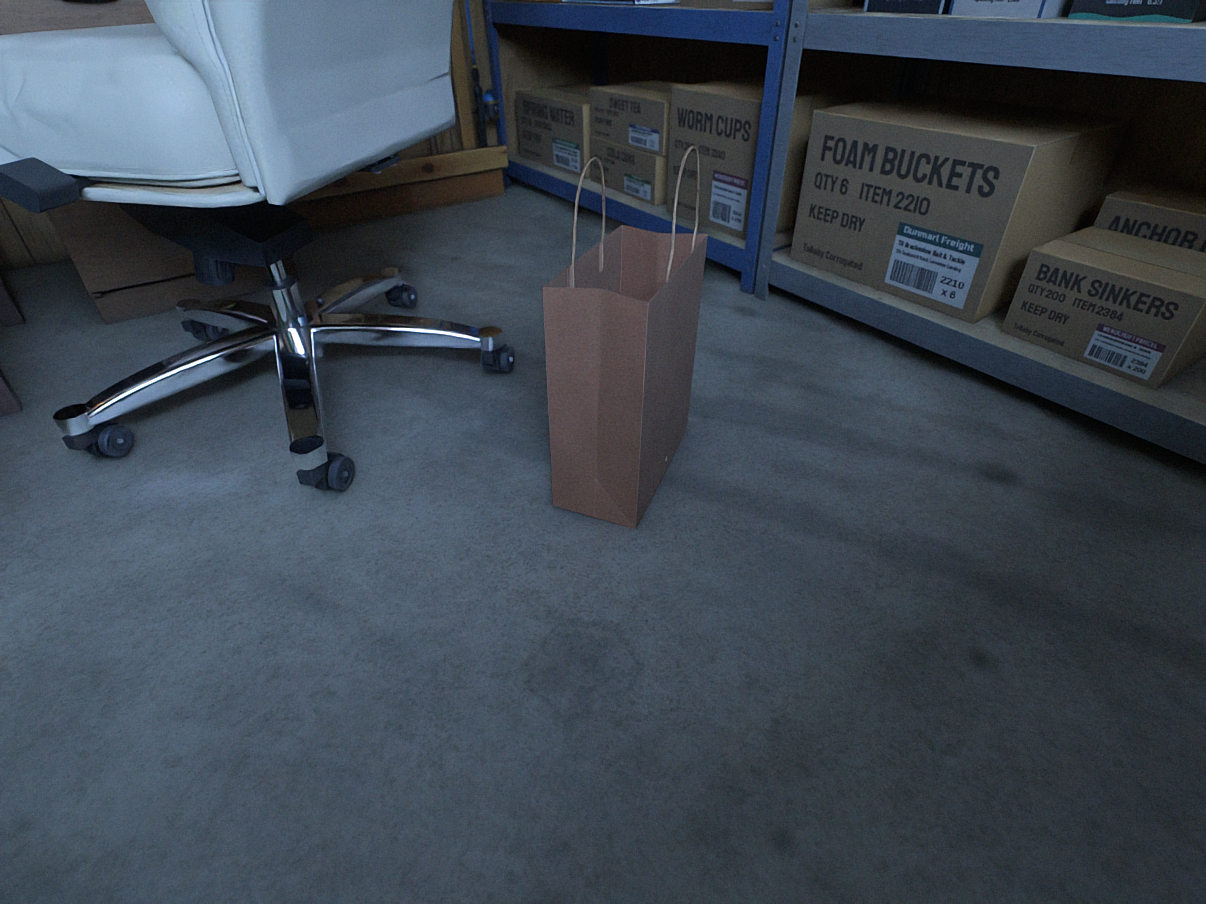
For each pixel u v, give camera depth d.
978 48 0.950
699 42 1.934
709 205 1.570
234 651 0.713
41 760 0.615
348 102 0.785
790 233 1.557
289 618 0.750
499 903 0.517
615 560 0.820
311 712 0.653
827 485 0.938
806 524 0.871
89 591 0.785
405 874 0.534
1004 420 1.071
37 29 1.108
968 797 0.580
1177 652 0.702
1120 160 1.213
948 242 1.128
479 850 0.548
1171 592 0.770
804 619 0.742
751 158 1.415
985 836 0.554
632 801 0.580
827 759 0.609
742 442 1.026
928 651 0.706
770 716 0.645
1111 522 0.869
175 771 0.605
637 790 0.588
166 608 0.763
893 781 0.592
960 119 1.151
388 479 0.957
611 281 0.918
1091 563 0.809
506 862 0.540
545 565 0.814
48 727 0.642
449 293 1.524
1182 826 0.559
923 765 0.604
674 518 0.883
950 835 0.555
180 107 0.671
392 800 0.582
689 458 0.993
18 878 0.534
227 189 0.726
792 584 0.785
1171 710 0.647
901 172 1.151
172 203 0.723
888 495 0.918
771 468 0.971
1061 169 1.066
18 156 0.725
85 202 1.252
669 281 0.728
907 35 1.024
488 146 2.073
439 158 1.986
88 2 1.129
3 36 0.716
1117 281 0.951
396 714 0.650
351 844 0.553
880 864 0.537
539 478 0.956
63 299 1.514
